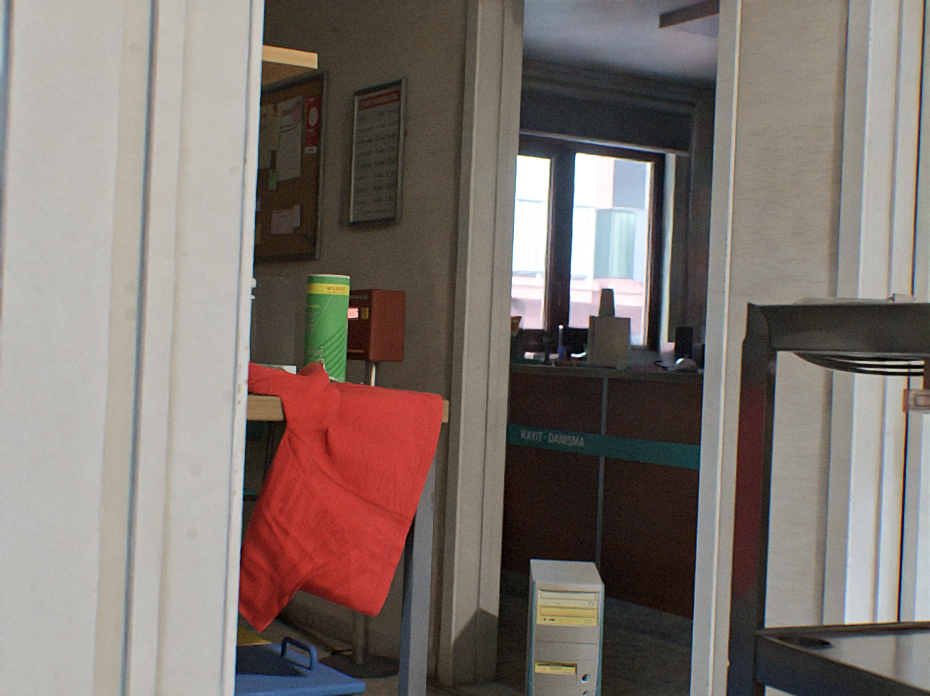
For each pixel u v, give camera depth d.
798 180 3.246
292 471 1.943
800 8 3.261
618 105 8.776
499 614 5.616
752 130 3.377
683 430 5.182
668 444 5.242
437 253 4.550
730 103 3.426
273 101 5.603
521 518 6.012
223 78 1.556
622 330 5.893
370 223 4.893
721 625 3.402
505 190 4.449
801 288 3.226
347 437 2.004
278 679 2.083
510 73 4.450
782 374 3.265
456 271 4.451
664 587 5.237
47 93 1.413
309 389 1.983
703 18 6.980
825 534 3.139
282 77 2.052
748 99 3.392
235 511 1.567
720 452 3.419
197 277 1.545
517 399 6.070
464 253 4.393
